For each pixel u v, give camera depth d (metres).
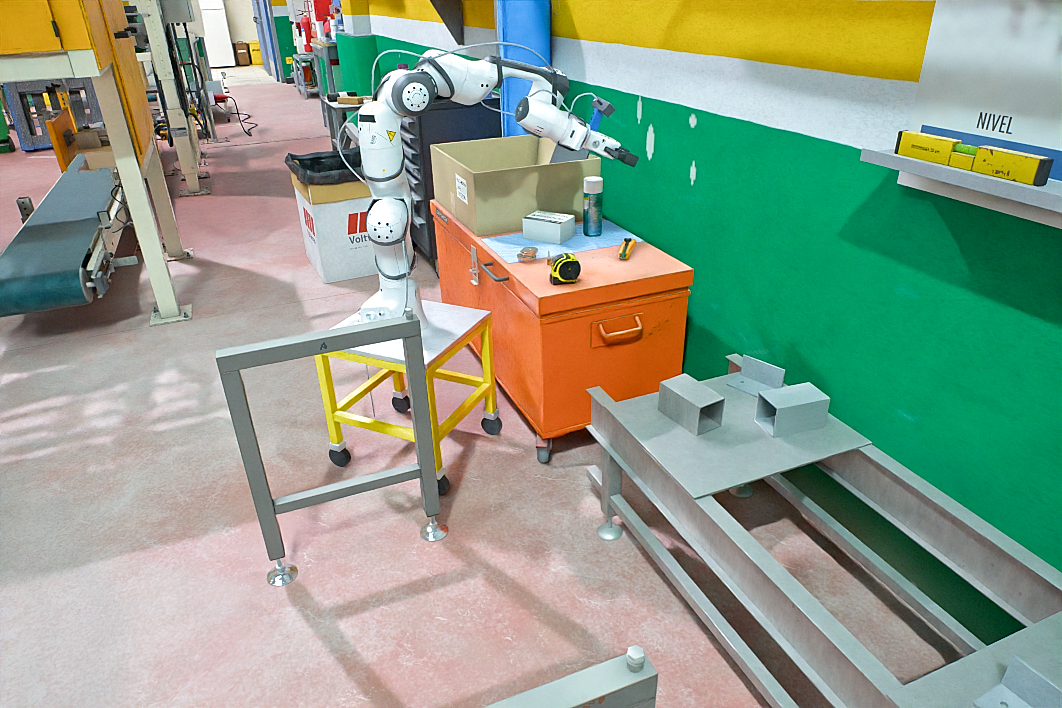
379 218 1.847
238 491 2.159
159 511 2.084
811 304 1.843
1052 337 1.284
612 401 1.805
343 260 3.657
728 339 2.213
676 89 2.198
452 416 2.128
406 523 2.013
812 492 1.989
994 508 1.465
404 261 1.978
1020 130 1.248
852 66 1.571
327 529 1.998
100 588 1.817
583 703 0.767
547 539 1.942
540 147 2.829
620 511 1.826
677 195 2.312
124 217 4.114
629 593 1.763
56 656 1.631
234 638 1.667
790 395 1.644
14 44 2.366
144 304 3.482
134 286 3.701
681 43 2.127
